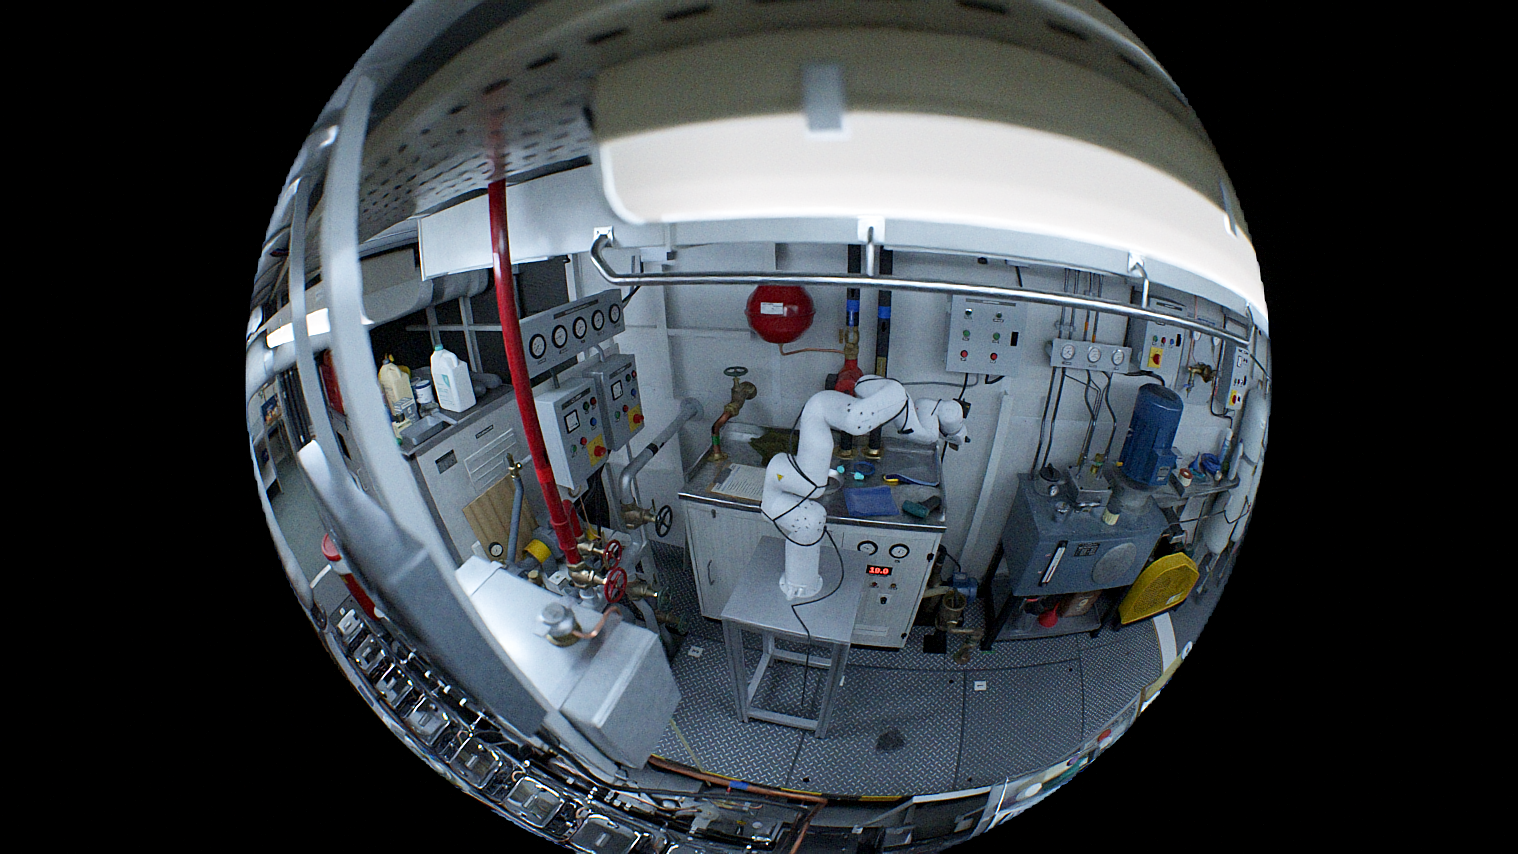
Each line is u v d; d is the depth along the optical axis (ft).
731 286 5.984
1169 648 2.993
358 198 1.079
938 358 5.507
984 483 5.664
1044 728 3.278
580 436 4.336
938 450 5.697
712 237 2.826
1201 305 3.720
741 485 5.334
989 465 5.550
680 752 3.981
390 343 8.105
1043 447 5.440
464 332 7.675
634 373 5.255
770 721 4.278
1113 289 4.358
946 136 0.617
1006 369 4.824
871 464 5.692
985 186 0.642
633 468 5.150
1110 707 2.832
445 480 4.597
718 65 0.671
